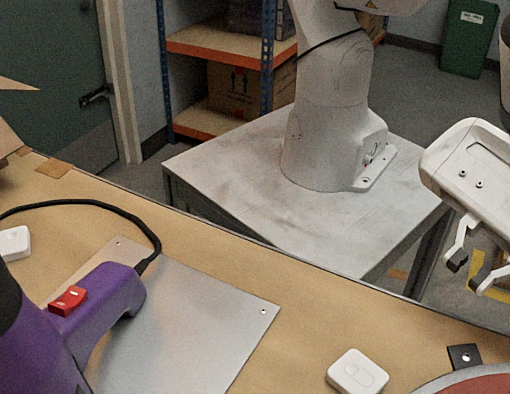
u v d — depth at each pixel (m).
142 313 0.403
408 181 0.739
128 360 0.363
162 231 0.495
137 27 1.841
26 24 1.438
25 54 1.483
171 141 2.305
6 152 0.498
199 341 0.382
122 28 1.759
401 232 0.639
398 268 1.668
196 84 2.401
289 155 0.727
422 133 2.480
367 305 0.420
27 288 0.420
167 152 2.255
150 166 2.155
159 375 0.354
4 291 0.208
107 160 2.094
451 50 3.119
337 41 0.591
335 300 0.425
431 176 0.386
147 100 2.073
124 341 0.378
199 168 0.752
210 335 0.388
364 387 0.339
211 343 0.381
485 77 3.226
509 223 0.338
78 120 1.843
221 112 2.317
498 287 1.586
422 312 0.413
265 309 0.411
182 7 2.066
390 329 0.398
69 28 1.626
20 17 1.403
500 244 0.361
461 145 0.385
